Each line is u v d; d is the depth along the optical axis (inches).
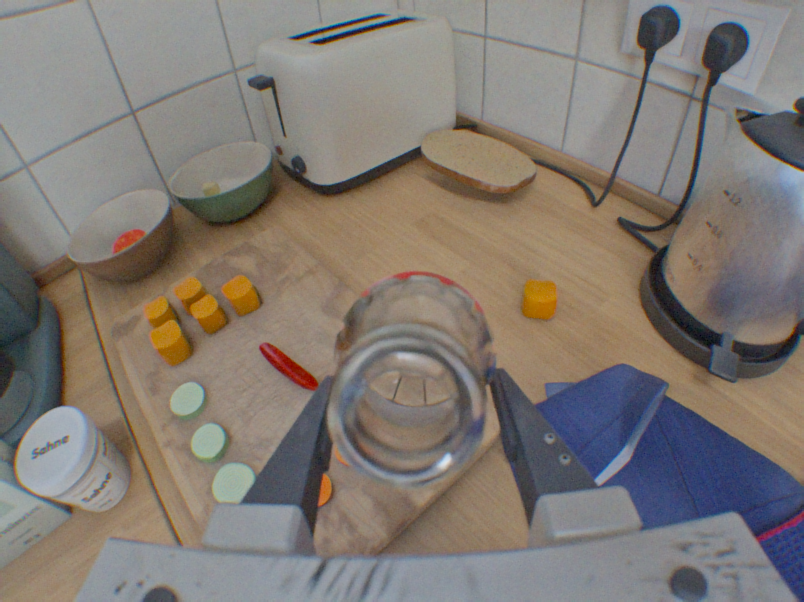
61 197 17.75
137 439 12.83
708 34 13.00
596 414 11.85
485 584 2.34
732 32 11.84
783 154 8.86
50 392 13.28
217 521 3.16
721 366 11.51
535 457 3.81
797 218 9.22
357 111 19.20
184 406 12.52
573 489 3.42
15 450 10.05
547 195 20.74
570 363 13.97
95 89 16.34
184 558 2.50
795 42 11.22
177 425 12.40
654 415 11.98
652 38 13.85
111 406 13.74
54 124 15.82
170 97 19.14
